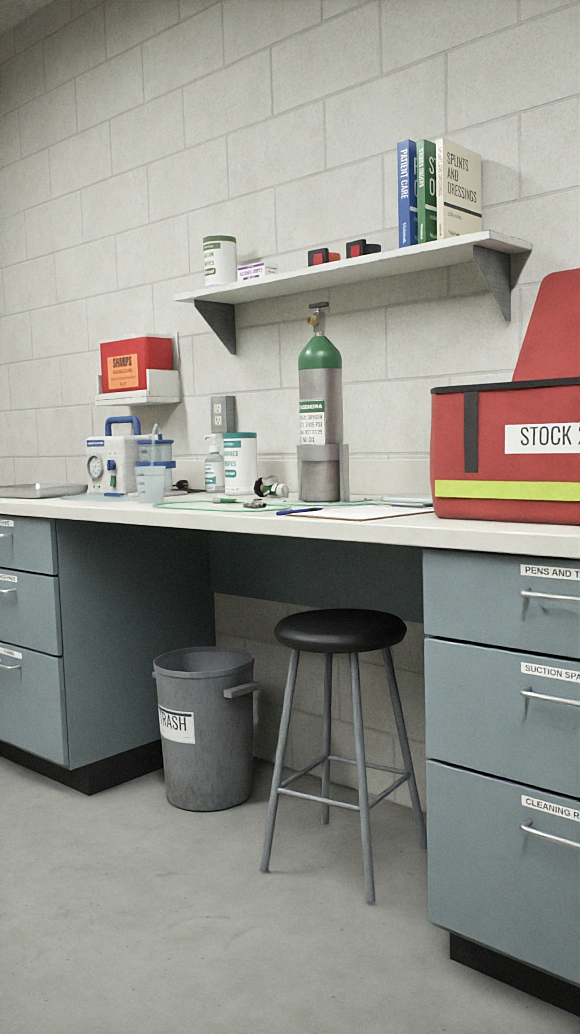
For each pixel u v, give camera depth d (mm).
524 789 1526
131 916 1962
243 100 2677
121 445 2674
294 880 2099
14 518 2628
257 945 1835
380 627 2031
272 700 2832
